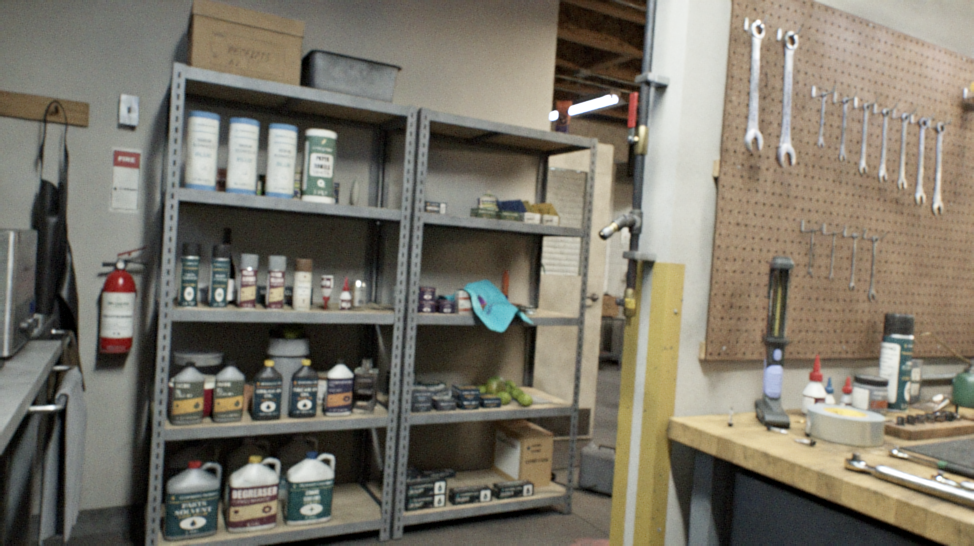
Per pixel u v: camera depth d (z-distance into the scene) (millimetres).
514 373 3554
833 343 1608
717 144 1424
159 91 2697
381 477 3181
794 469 1122
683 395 1417
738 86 1413
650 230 1432
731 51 1398
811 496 1398
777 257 1389
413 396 2832
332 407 2669
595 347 4569
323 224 3035
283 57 2535
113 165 2634
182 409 2407
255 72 2491
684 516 1437
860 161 1564
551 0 3538
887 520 983
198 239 2794
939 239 1793
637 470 1431
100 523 2678
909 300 1744
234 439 2904
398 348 2748
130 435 2714
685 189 1388
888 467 1044
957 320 1855
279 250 2950
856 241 1628
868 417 1284
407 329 2762
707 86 1401
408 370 2774
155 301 2731
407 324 2762
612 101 5637
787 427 1353
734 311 1444
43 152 2461
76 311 2493
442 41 3260
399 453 2775
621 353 7693
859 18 1587
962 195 1833
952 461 1178
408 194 2732
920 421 1387
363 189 3113
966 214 1847
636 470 1434
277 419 2579
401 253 2732
